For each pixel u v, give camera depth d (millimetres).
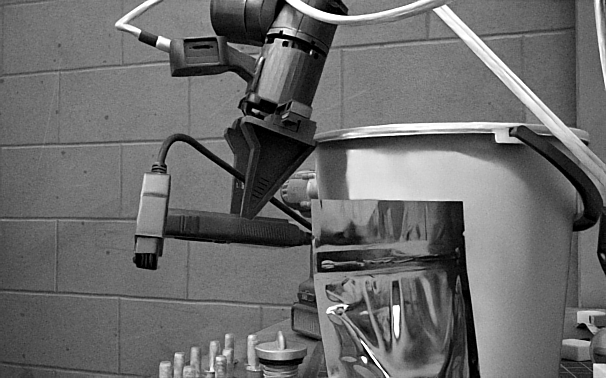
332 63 1574
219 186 1664
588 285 1233
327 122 1573
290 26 574
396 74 1521
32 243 1854
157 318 1712
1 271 1888
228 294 1646
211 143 1675
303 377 699
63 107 1833
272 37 595
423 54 1502
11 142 1890
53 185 1836
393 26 1527
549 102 1408
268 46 581
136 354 1729
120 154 1766
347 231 417
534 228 578
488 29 1455
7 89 1901
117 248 1759
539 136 548
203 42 558
